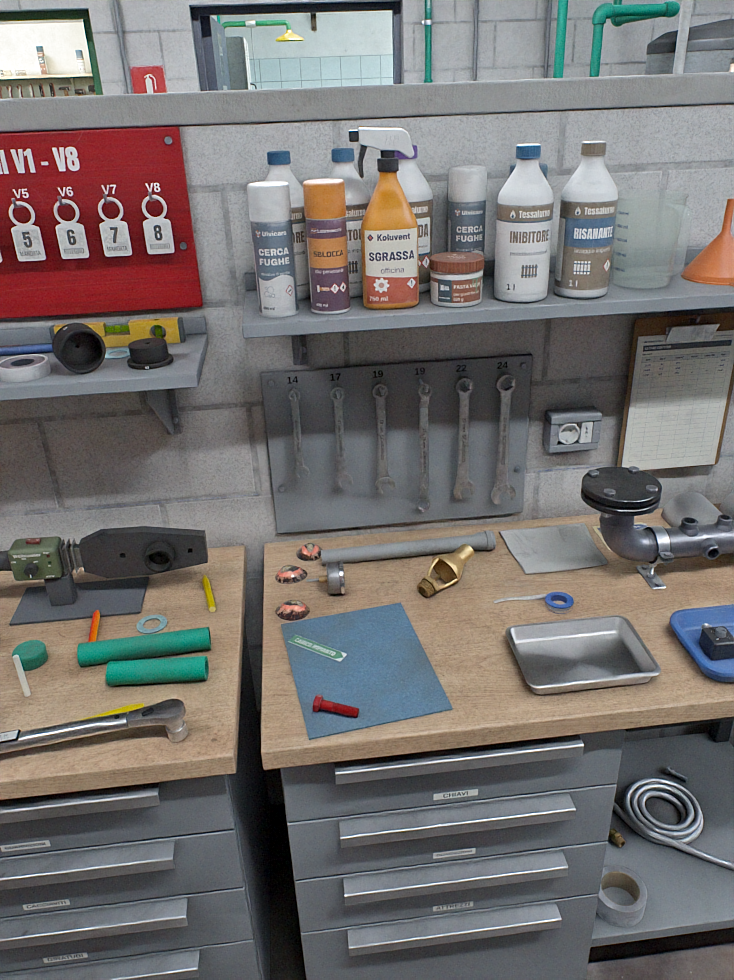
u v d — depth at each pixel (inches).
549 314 49.95
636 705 47.69
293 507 64.39
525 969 61.03
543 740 48.75
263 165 52.61
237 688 50.41
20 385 48.13
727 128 55.03
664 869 68.14
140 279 54.63
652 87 53.00
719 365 62.11
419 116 52.35
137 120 50.30
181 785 47.71
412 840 52.51
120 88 145.52
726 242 53.03
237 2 141.46
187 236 53.69
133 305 55.39
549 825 53.45
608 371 62.59
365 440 62.36
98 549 57.01
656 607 56.37
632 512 53.50
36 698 49.99
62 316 55.63
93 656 51.91
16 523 62.64
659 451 65.12
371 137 45.59
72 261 53.56
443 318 49.26
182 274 54.81
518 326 59.96
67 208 51.99
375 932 55.95
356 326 48.84
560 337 60.78
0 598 60.09
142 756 45.33
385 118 52.16
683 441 64.95
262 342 58.19
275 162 49.29
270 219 46.27
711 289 51.79
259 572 67.47
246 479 63.24
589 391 63.21
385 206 47.14
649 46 137.44
